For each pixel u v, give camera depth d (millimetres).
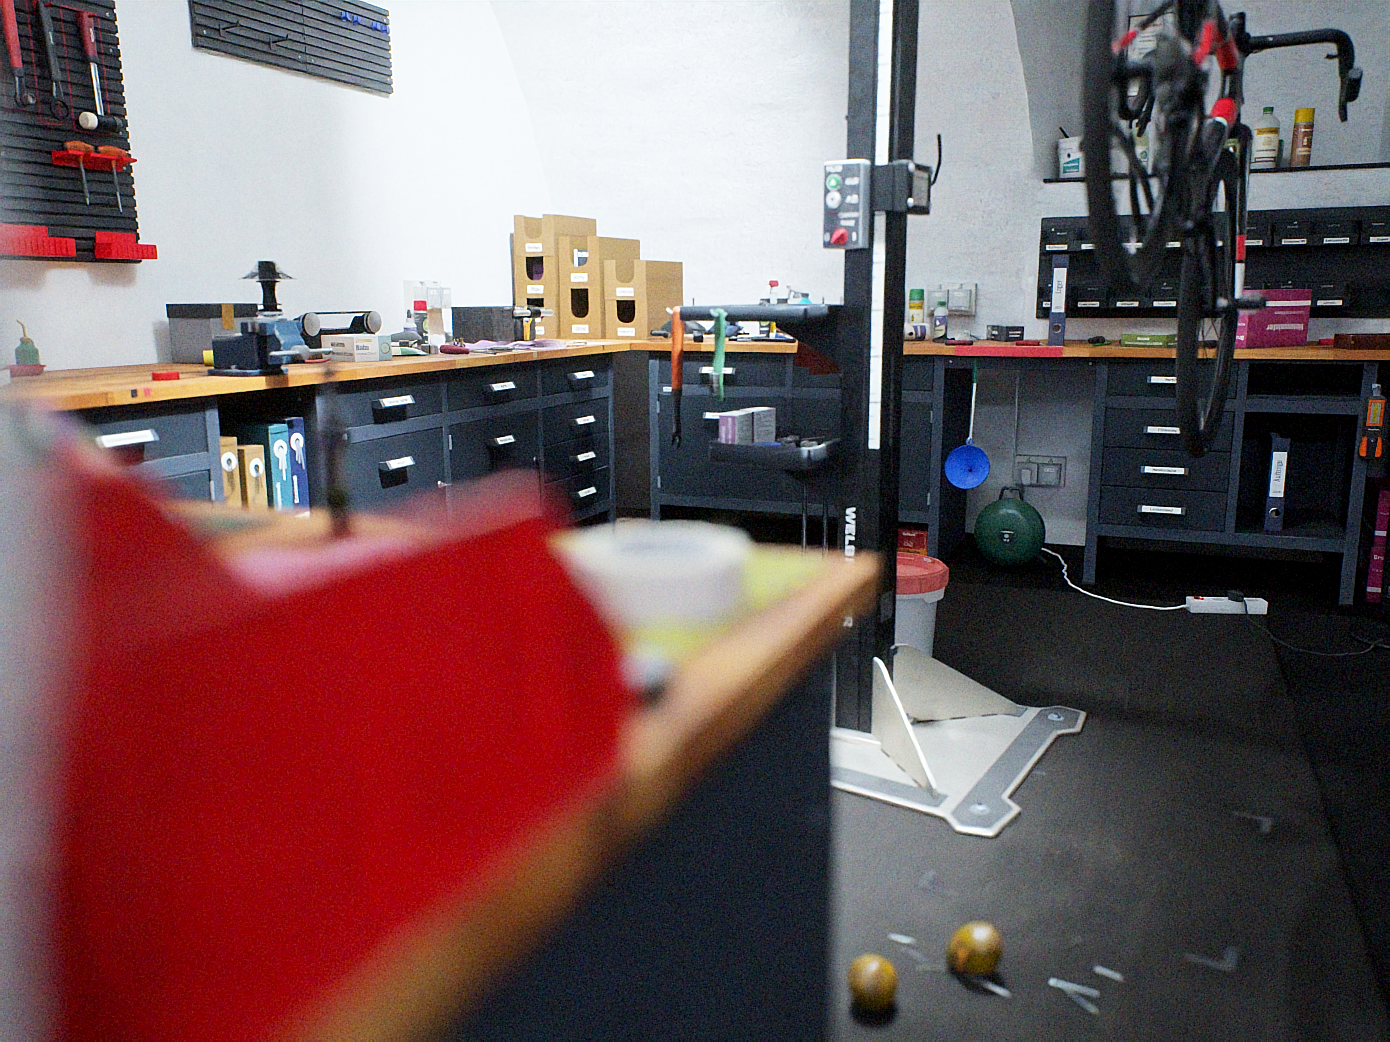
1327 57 2703
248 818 308
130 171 3315
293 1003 330
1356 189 4276
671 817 614
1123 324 4665
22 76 2966
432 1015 384
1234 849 2236
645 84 4965
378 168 4336
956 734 2775
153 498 512
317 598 326
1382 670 3272
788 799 805
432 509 3628
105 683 265
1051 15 4564
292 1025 326
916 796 2435
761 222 5131
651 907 598
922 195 2541
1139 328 4645
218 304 3395
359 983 352
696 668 652
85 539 482
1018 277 4838
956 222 4827
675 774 560
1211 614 3830
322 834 336
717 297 5369
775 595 798
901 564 3493
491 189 5026
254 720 307
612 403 4703
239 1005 310
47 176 3093
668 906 619
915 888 2090
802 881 851
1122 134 2044
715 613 733
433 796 385
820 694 861
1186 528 4081
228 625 297
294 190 3949
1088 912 2011
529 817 445
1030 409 4860
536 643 440
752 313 2546
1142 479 4107
